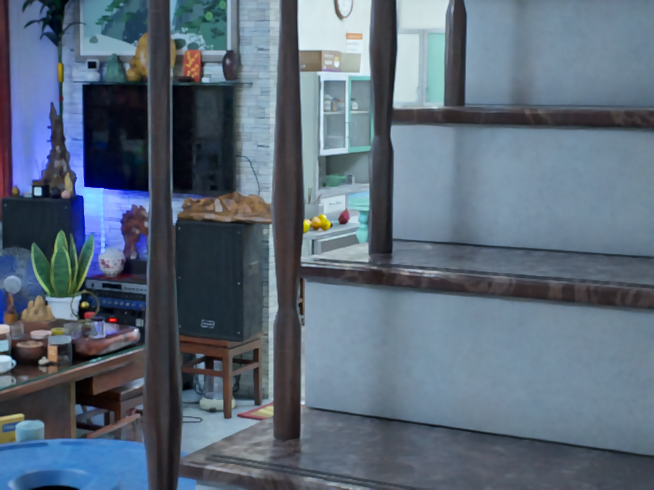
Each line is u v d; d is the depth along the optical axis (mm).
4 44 6620
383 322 1475
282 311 1382
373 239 1585
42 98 6941
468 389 1434
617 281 1371
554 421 1391
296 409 1395
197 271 6231
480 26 1883
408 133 1695
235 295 6151
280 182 1359
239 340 6165
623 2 1782
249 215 6130
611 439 1363
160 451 1177
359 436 1411
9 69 6668
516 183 1633
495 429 1424
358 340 1493
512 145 1629
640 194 1560
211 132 6517
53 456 2694
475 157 1655
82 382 5031
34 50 6857
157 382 1168
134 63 6687
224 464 1304
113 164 6828
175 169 6645
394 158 1708
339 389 1512
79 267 6013
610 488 1237
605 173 1577
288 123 1352
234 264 6134
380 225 1579
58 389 4918
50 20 6680
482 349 1421
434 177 1684
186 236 6245
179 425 1182
